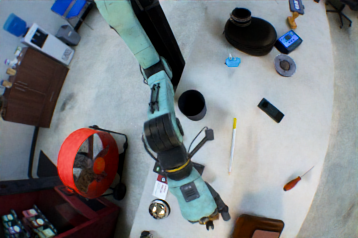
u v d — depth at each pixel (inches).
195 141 21.96
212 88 22.66
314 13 20.26
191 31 71.04
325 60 18.83
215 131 21.56
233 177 19.93
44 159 82.46
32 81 64.32
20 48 57.33
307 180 17.14
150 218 21.44
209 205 12.28
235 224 17.55
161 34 30.89
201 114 19.56
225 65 22.78
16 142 71.29
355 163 42.22
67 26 77.06
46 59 68.90
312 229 42.92
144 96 70.49
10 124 65.27
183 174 12.19
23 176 77.67
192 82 23.52
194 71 23.75
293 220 16.51
